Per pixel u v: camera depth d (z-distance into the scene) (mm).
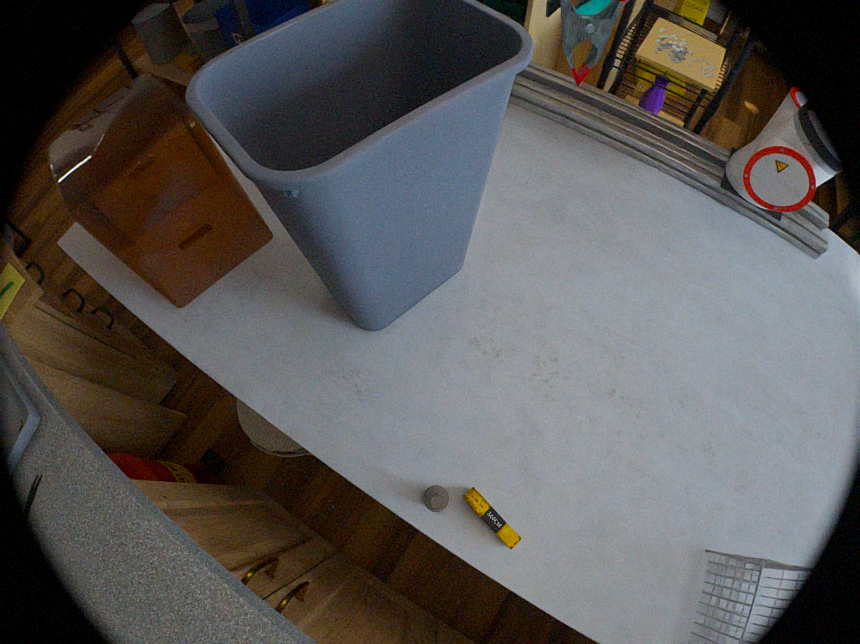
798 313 659
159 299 678
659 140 761
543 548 529
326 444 584
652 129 790
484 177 468
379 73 458
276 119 415
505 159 789
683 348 635
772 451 569
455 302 670
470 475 567
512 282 683
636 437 583
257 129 408
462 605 1192
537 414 598
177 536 519
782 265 697
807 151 460
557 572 517
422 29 423
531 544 531
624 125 776
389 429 592
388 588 1058
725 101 2084
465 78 430
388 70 463
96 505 522
